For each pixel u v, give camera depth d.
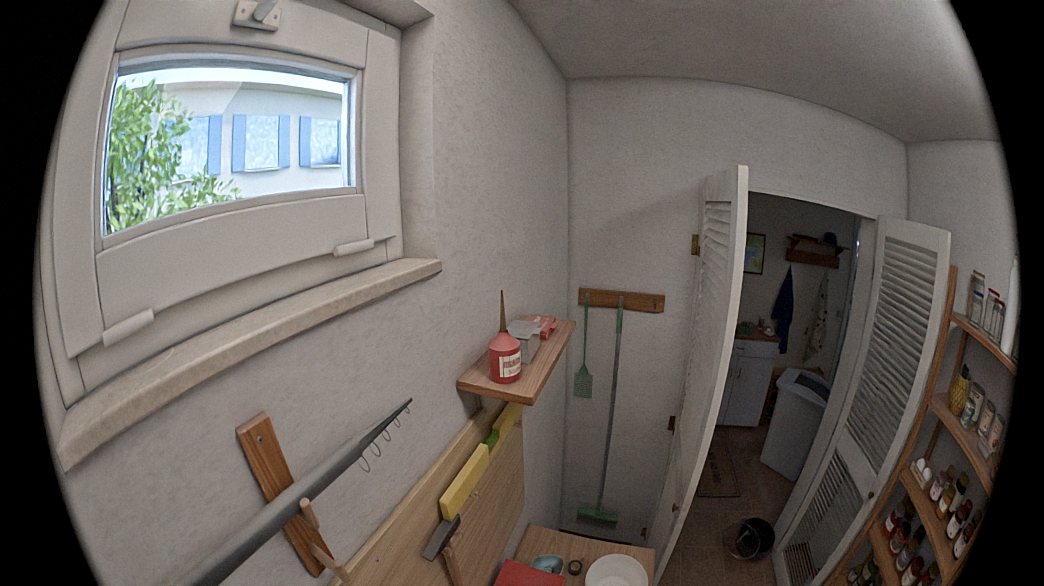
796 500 1.279
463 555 0.600
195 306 0.192
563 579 0.752
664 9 0.613
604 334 1.475
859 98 0.565
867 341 0.862
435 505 0.500
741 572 1.324
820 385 1.882
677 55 0.874
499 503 0.795
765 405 2.598
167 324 0.157
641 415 1.498
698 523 1.811
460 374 0.605
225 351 0.180
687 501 0.892
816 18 0.358
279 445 0.227
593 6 0.661
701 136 1.107
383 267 0.457
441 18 0.424
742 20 0.539
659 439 1.490
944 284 0.315
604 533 1.774
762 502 1.787
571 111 1.283
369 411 0.376
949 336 0.341
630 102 1.182
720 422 2.688
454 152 0.526
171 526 0.092
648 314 1.375
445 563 0.526
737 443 2.498
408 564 0.415
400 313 0.432
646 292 1.357
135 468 0.071
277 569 0.201
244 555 0.128
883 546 0.394
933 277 0.386
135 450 0.076
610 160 1.279
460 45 0.491
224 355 0.179
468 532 0.623
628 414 1.522
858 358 0.927
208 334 0.198
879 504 0.514
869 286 0.878
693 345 1.228
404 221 0.518
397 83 0.452
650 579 0.842
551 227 1.149
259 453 0.202
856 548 0.560
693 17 0.612
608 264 1.392
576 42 0.890
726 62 0.819
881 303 0.765
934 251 0.371
